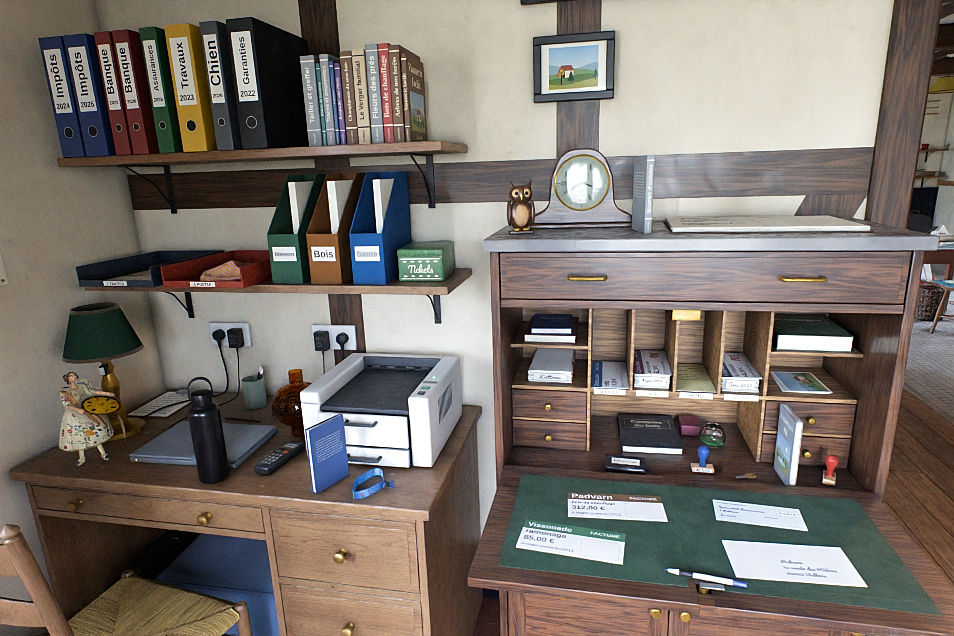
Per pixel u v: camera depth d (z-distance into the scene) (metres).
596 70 1.579
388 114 1.508
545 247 1.310
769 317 1.417
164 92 1.546
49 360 1.719
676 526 1.214
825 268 1.213
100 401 1.596
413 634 1.455
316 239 1.597
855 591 1.015
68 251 1.772
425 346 1.917
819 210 1.568
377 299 1.909
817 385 1.505
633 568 1.092
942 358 4.423
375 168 1.794
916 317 5.523
